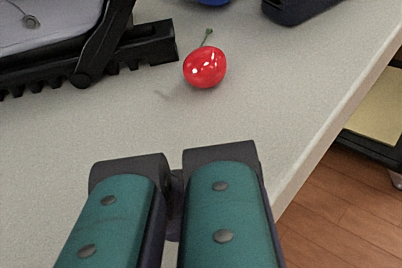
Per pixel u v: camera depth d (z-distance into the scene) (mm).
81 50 234
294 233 979
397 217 956
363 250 919
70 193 187
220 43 243
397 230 935
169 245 159
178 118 206
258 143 185
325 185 1052
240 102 205
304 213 1010
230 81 218
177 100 216
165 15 278
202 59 200
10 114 237
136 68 239
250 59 227
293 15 231
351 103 202
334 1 240
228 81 218
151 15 282
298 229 984
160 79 231
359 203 999
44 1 199
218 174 52
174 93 220
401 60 1237
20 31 214
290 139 183
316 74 208
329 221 983
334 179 1059
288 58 221
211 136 194
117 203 50
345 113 200
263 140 186
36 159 207
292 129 187
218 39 246
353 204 1000
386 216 963
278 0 237
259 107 200
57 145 211
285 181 169
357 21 231
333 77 204
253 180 52
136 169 59
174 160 188
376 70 216
